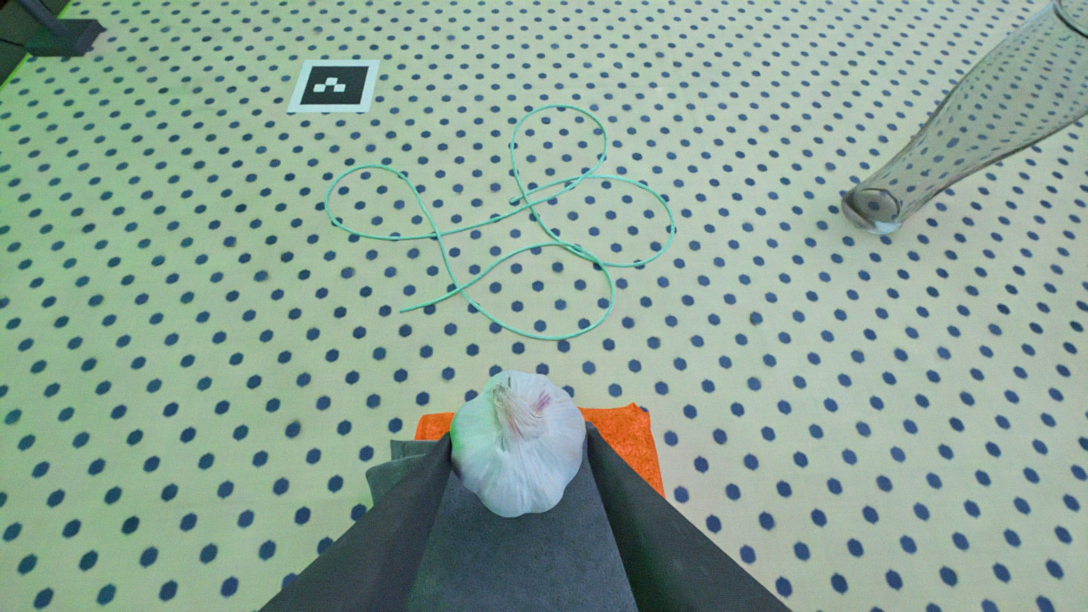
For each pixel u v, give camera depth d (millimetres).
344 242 367
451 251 365
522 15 529
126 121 427
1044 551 272
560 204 392
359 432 295
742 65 494
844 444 299
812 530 274
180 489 276
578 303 345
